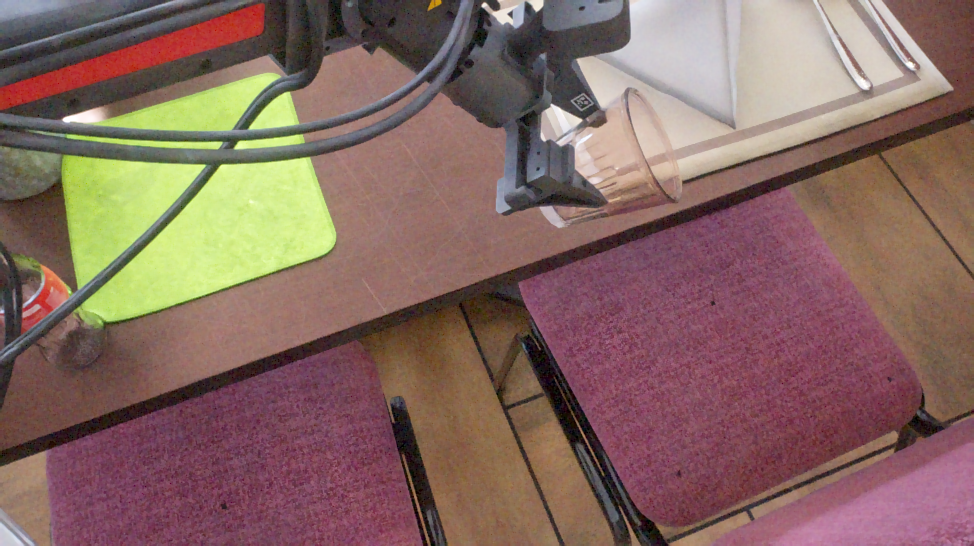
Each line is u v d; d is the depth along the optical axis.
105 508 0.916
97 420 0.681
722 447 0.940
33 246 0.756
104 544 0.899
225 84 0.844
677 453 0.937
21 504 1.393
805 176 0.803
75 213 0.770
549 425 1.444
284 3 0.381
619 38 0.476
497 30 0.506
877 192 1.663
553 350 1.037
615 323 1.014
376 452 0.951
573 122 0.809
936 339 1.511
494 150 0.800
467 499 1.386
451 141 0.805
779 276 1.039
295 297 0.727
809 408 0.961
